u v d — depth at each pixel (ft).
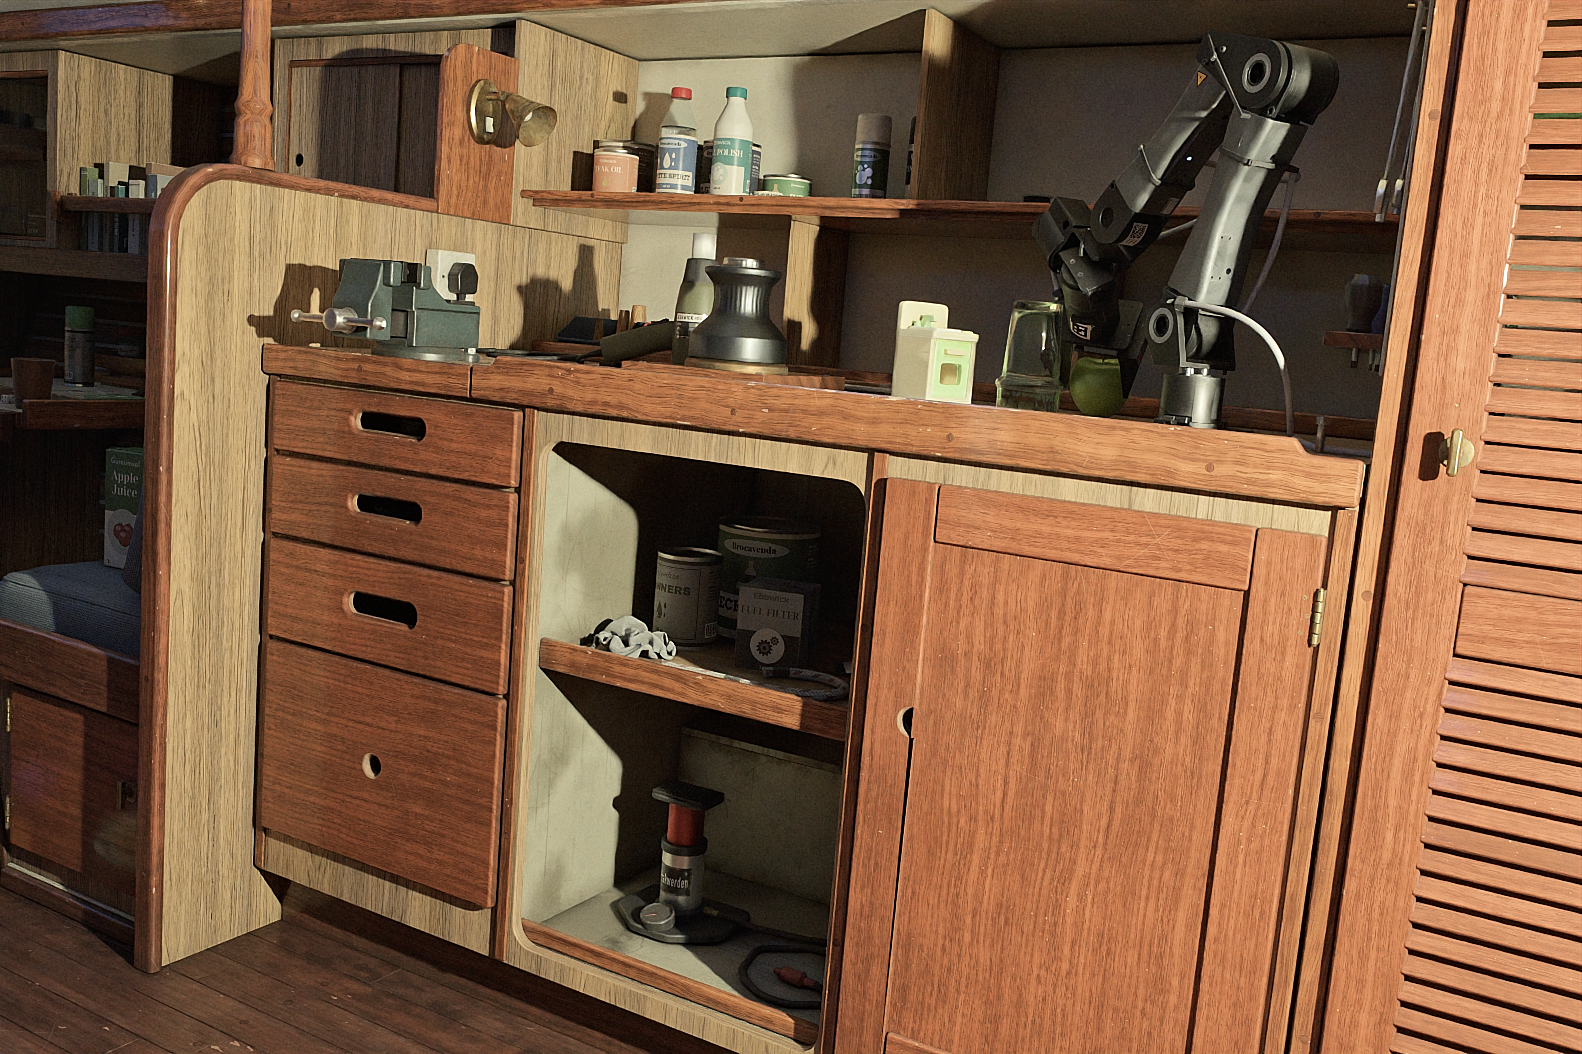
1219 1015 4.357
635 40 7.860
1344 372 6.526
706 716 7.165
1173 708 4.378
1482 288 3.836
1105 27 6.640
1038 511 4.535
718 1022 5.410
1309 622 4.133
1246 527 4.210
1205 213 4.622
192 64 10.011
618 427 5.439
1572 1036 3.873
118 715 6.351
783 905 6.562
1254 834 4.261
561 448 5.837
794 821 6.665
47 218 9.996
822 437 4.908
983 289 7.403
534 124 7.232
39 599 6.821
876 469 4.861
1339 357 6.532
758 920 6.372
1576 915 3.857
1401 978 4.081
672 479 6.594
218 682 6.405
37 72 9.934
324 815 6.385
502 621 5.750
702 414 5.158
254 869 6.741
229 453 6.285
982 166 7.248
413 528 5.968
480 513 5.764
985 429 4.596
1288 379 4.436
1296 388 6.639
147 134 10.459
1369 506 4.058
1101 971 4.564
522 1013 6.149
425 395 5.946
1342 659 4.226
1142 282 6.973
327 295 6.648
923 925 4.883
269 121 6.188
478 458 5.747
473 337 6.402
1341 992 4.165
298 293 6.497
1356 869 4.118
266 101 6.154
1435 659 3.967
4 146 10.567
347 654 6.242
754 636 5.918
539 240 7.916
